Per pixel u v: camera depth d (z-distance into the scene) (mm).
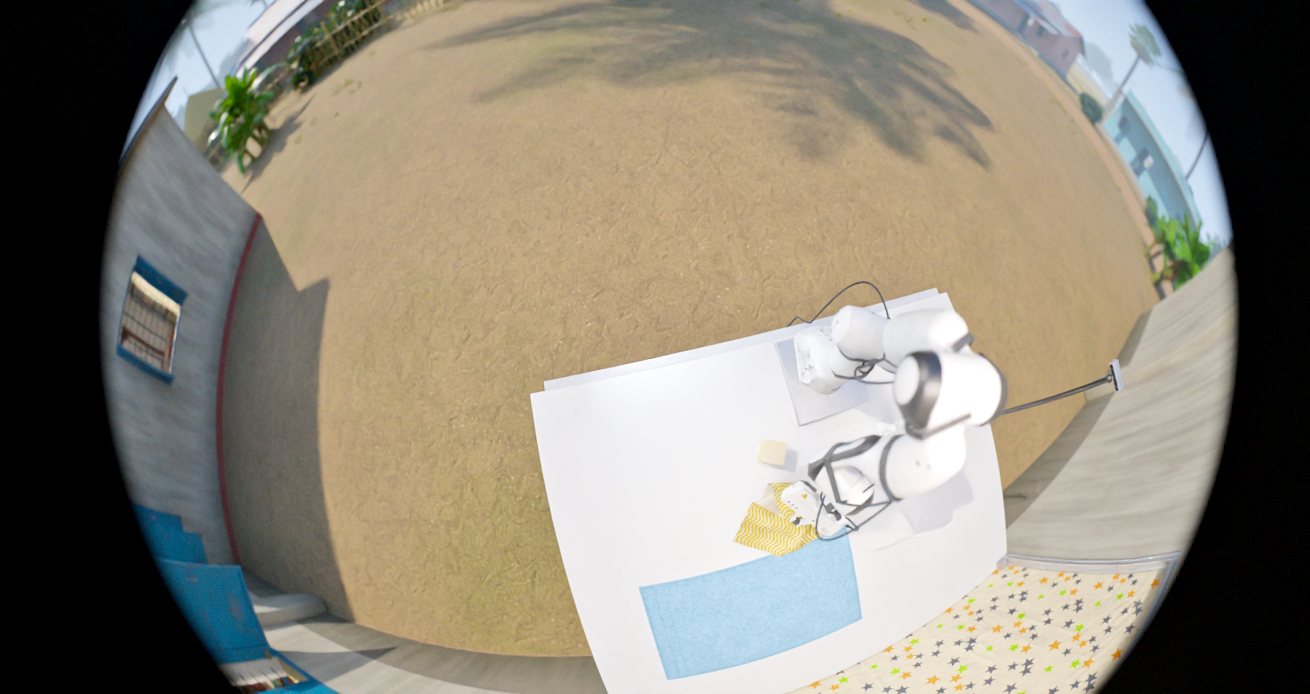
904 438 480
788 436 1003
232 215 1994
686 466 976
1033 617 356
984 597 643
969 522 851
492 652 1323
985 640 434
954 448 387
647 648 760
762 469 970
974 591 718
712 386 1060
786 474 962
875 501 917
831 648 730
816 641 748
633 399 1045
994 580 693
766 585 836
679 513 926
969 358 407
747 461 979
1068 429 1628
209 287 1626
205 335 1520
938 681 398
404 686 708
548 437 1000
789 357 1076
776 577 844
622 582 846
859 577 825
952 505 884
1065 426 1724
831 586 821
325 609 1157
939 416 396
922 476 413
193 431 1025
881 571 825
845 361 810
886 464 495
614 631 782
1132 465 531
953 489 906
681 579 850
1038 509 1069
